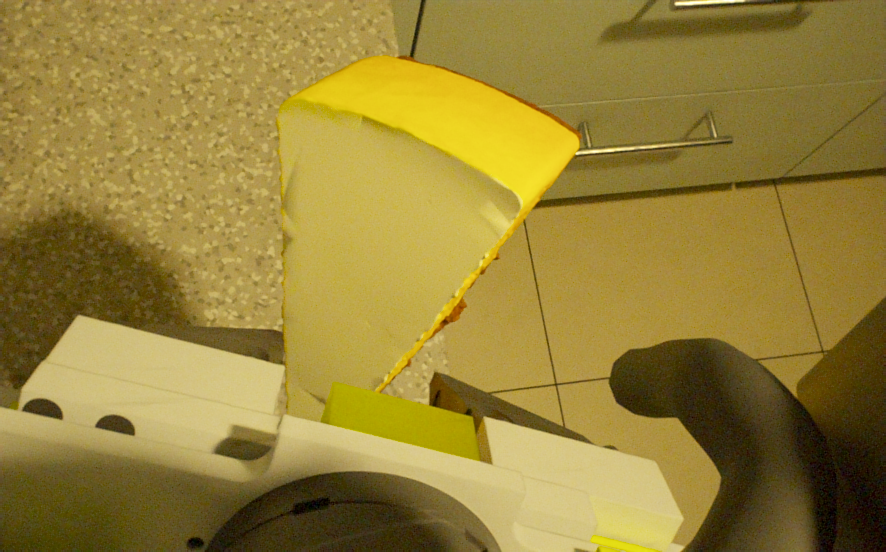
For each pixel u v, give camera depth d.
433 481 0.151
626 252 1.443
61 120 0.407
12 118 0.403
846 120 1.179
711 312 1.433
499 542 0.158
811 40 0.955
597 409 1.354
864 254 1.508
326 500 0.143
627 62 0.934
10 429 0.143
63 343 0.168
